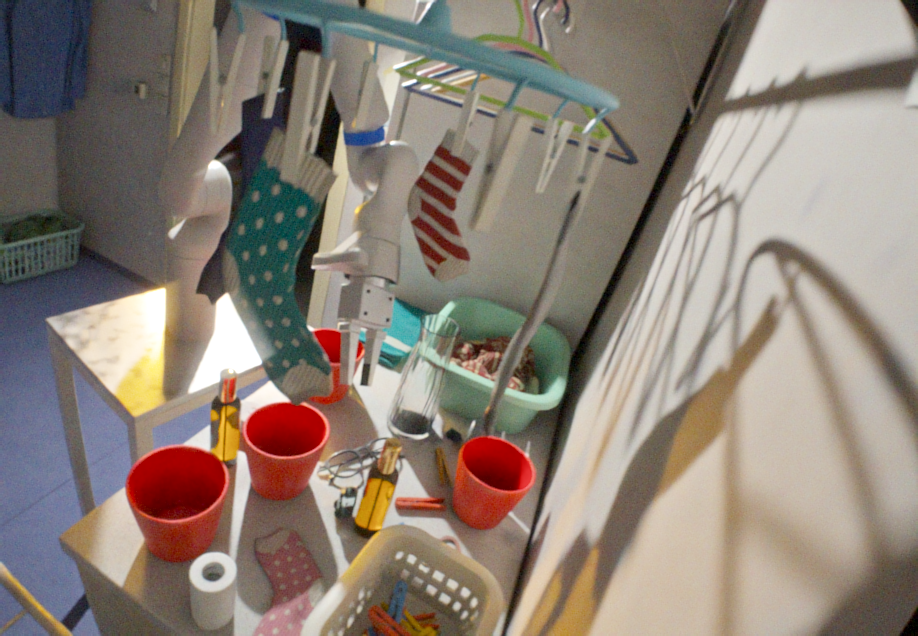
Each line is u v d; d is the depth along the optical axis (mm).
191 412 1835
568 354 963
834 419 157
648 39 838
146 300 948
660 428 351
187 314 848
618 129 914
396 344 984
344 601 443
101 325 839
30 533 1216
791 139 309
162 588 468
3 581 386
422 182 570
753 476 196
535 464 813
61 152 2380
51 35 1852
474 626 465
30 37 1748
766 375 223
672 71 843
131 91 2063
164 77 1960
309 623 409
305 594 500
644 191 937
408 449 761
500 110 270
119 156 2229
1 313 1959
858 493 129
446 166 551
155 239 2333
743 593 164
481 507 627
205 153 691
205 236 807
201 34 1893
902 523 106
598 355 853
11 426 1496
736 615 161
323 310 2103
